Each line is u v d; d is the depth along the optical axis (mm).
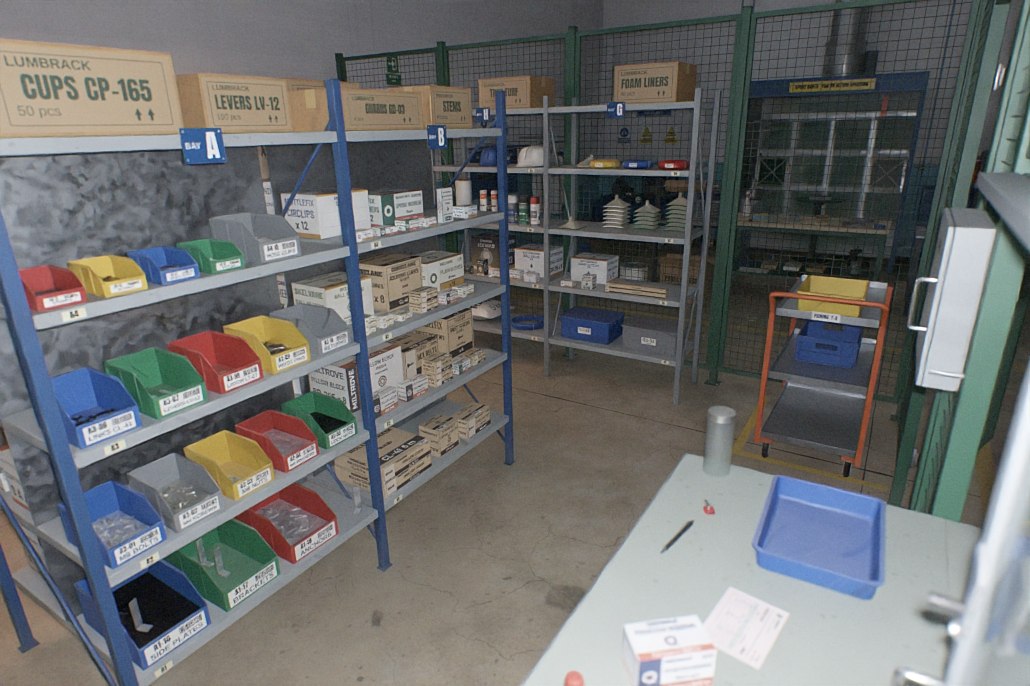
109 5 3864
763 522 1227
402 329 2442
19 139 1304
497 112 2792
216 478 1955
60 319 1423
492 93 4180
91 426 1538
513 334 4618
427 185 3070
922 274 3509
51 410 1435
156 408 1671
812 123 8137
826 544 1232
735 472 1496
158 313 2035
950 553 1202
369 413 2354
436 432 2832
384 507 2524
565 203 4394
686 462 1545
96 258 1633
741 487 1434
